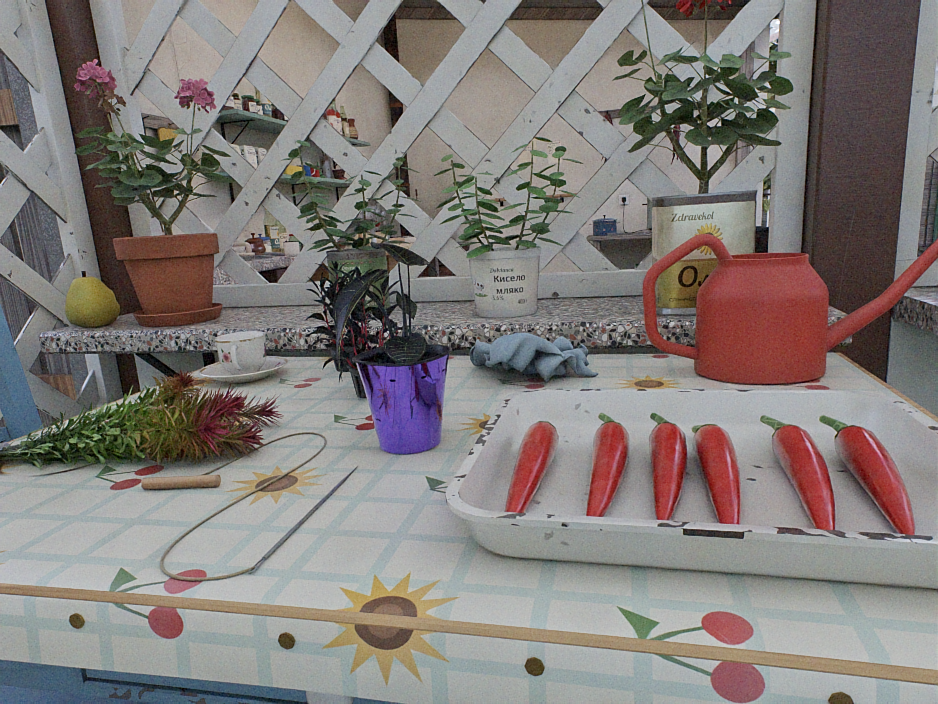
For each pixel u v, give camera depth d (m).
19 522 0.465
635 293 1.138
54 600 0.372
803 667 0.281
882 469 0.408
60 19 1.212
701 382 0.714
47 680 0.467
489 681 0.315
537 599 0.333
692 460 0.492
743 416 0.552
